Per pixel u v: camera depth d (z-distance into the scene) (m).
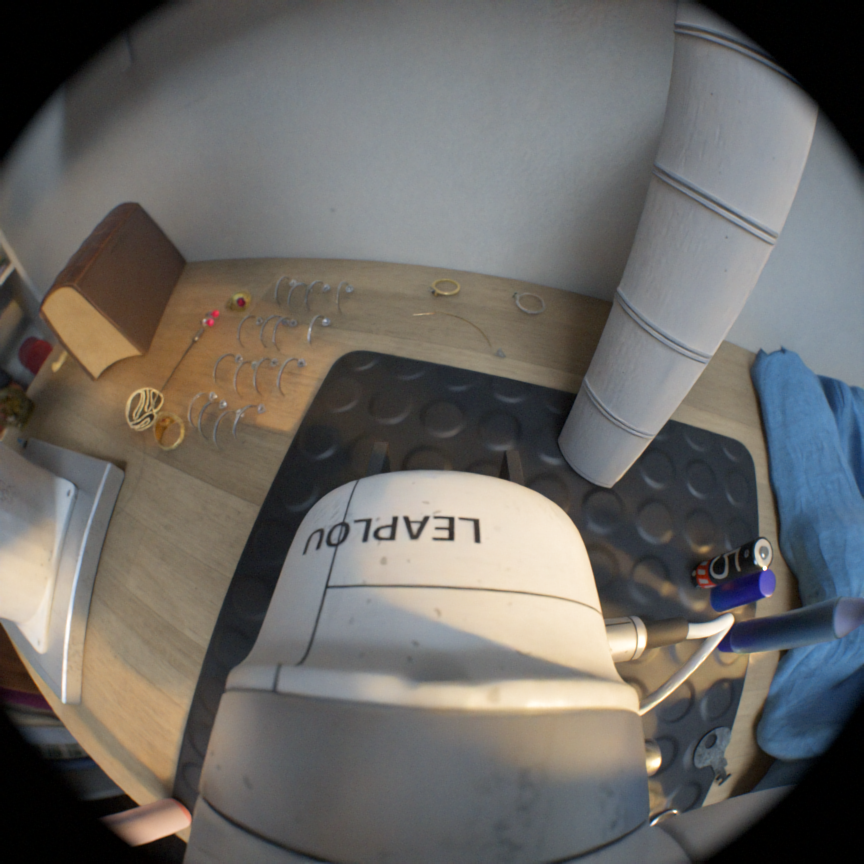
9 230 0.283
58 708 0.100
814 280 0.138
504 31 0.103
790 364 0.168
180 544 0.169
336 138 0.188
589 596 0.064
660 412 0.114
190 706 0.121
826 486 0.118
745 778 0.073
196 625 0.147
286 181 0.225
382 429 0.194
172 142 0.189
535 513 0.074
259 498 0.181
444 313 0.239
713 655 0.120
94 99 0.120
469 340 0.225
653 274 0.084
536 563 0.063
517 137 0.163
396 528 0.066
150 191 0.239
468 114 0.158
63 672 0.105
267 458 0.193
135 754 0.100
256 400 0.213
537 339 0.223
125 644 0.137
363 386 0.209
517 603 0.055
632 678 0.123
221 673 0.132
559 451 0.181
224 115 0.170
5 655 0.335
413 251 0.263
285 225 0.265
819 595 0.097
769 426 0.171
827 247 0.112
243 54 0.123
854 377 0.166
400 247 0.263
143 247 0.246
